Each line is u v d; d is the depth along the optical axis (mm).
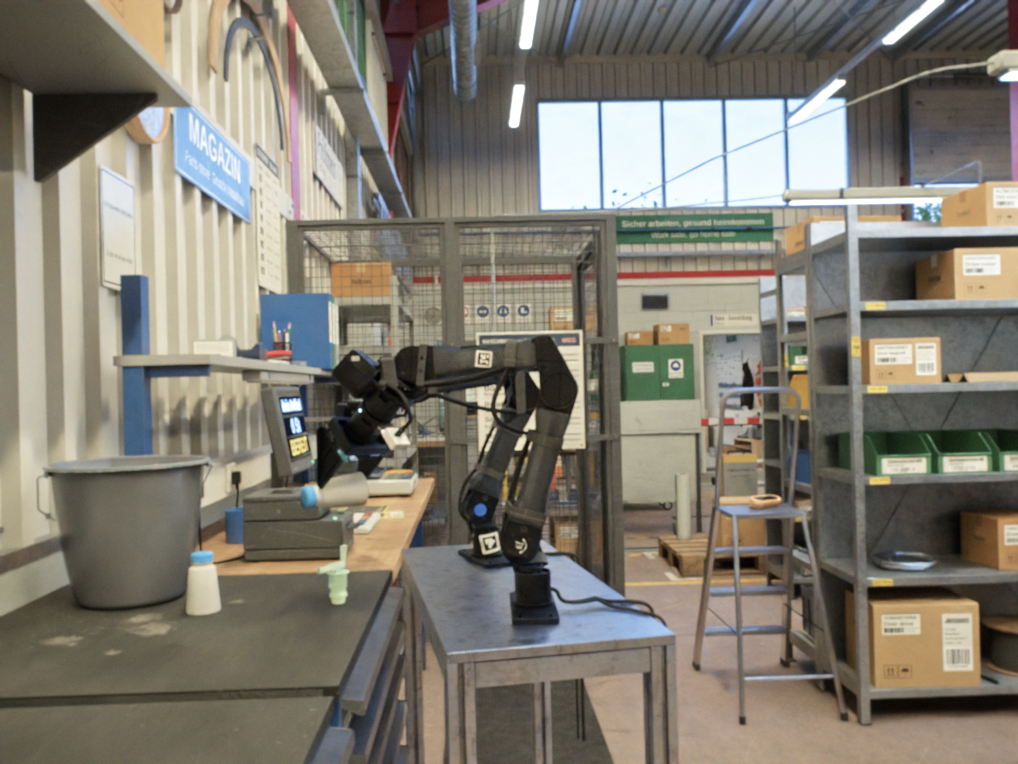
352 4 6352
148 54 1648
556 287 12768
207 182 2981
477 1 9438
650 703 1287
